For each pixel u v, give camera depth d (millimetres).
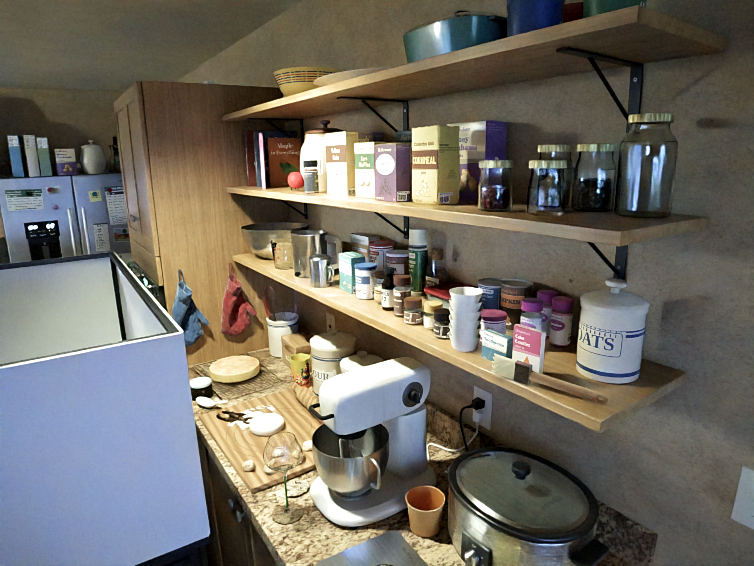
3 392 985
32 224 3280
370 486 1218
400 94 1341
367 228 1788
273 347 2266
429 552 1118
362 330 1927
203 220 2109
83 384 1072
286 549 1133
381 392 1214
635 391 853
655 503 1012
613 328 860
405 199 1213
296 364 1916
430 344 1096
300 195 1525
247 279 2274
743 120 783
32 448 1034
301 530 1194
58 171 3458
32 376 1011
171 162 1991
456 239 1409
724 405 873
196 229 2100
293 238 1715
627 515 1072
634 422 1030
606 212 928
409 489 1287
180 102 1966
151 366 1150
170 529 1251
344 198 1354
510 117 1184
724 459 884
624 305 850
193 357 2196
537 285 1194
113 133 4118
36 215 3285
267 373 2064
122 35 2346
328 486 1225
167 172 1990
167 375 1176
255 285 2302
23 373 1000
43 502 1065
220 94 2048
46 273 2157
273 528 1201
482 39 970
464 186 1215
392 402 1240
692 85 840
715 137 823
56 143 3895
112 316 2350
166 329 1239
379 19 1547
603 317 866
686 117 857
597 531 1122
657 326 960
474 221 925
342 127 1828
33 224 3283
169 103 1943
